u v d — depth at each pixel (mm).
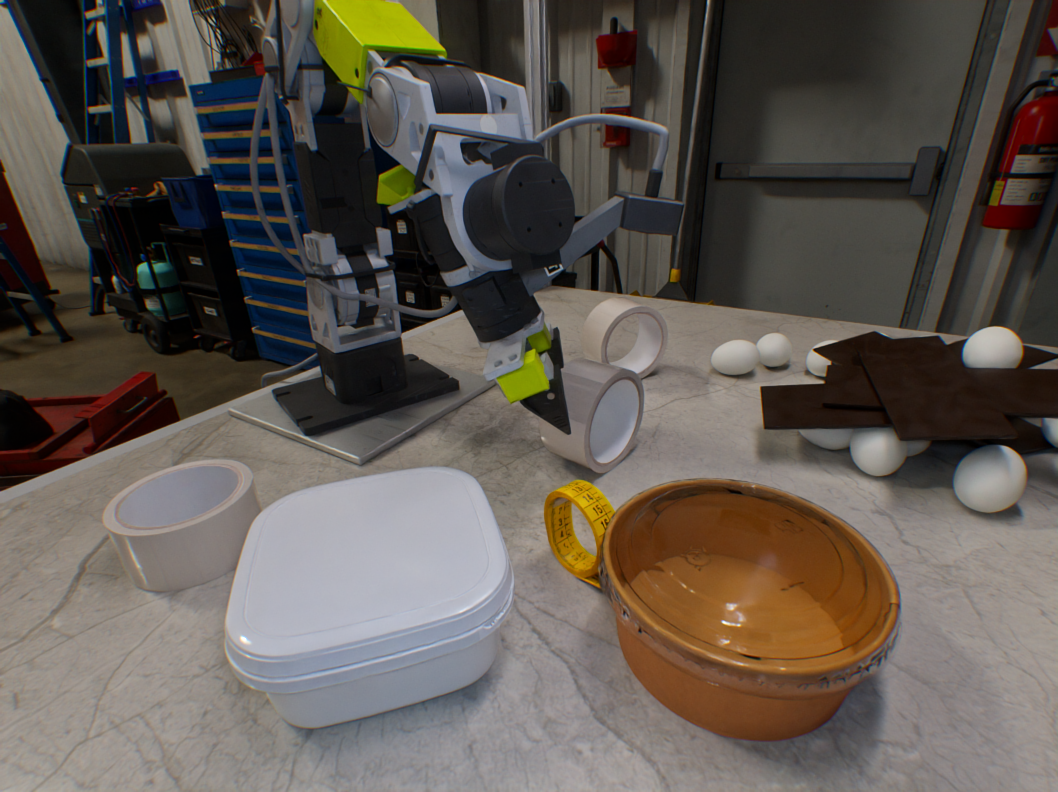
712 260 2651
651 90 2324
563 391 419
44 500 481
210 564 381
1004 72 1725
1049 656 312
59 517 458
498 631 311
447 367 713
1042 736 271
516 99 364
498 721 286
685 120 2317
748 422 573
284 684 249
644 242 2589
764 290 2574
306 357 3141
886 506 439
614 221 395
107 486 498
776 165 2310
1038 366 683
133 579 380
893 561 383
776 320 878
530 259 333
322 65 459
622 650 320
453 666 286
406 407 609
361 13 392
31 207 6360
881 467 461
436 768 266
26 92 5399
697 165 2462
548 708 292
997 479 408
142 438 586
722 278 2657
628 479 484
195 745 279
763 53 2233
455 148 341
